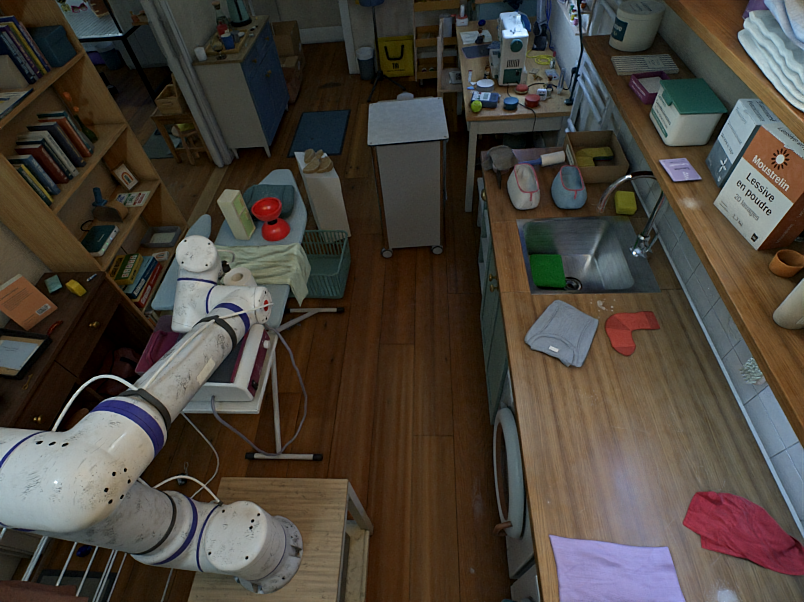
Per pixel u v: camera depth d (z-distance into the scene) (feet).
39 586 3.195
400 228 9.156
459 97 13.004
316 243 10.354
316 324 8.836
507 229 5.848
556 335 4.690
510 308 5.023
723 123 4.144
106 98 6.951
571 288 5.906
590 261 6.183
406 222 9.029
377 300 9.090
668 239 5.309
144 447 2.270
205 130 11.830
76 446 2.040
